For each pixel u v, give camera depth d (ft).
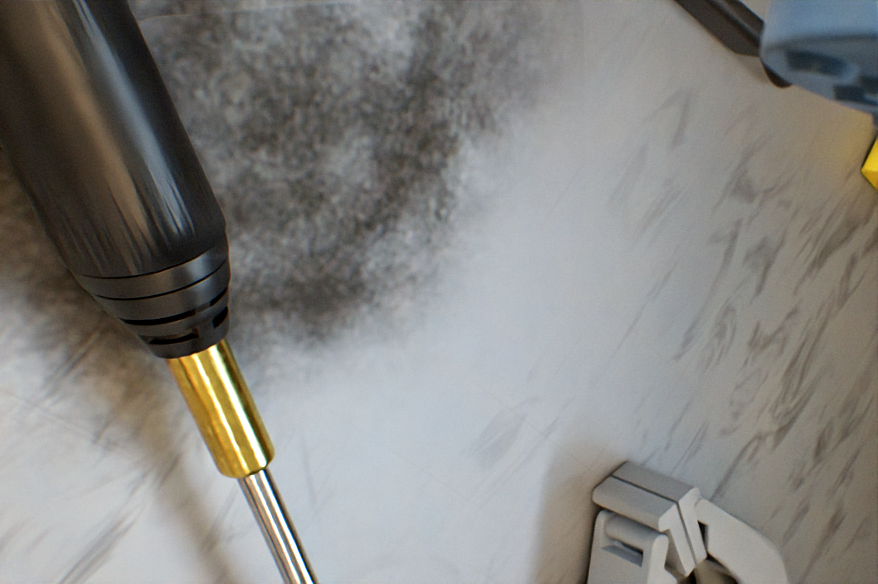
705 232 1.312
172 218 0.774
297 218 0.961
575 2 1.097
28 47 0.705
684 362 1.348
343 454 1.054
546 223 1.144
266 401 0.986
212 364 0.863
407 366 1.075
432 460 1.126
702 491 1.439
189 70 0.872
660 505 1.249
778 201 1.387
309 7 0.921
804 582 1.661
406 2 0.977
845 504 1.681
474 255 1.094
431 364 1.094
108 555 0.931
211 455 0.907
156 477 0.939
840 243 1.498
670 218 1.267
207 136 0.893
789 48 0.169
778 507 1.564
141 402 0.914
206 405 0.875
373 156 0.993
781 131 1.356
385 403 1.070
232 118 0.903
